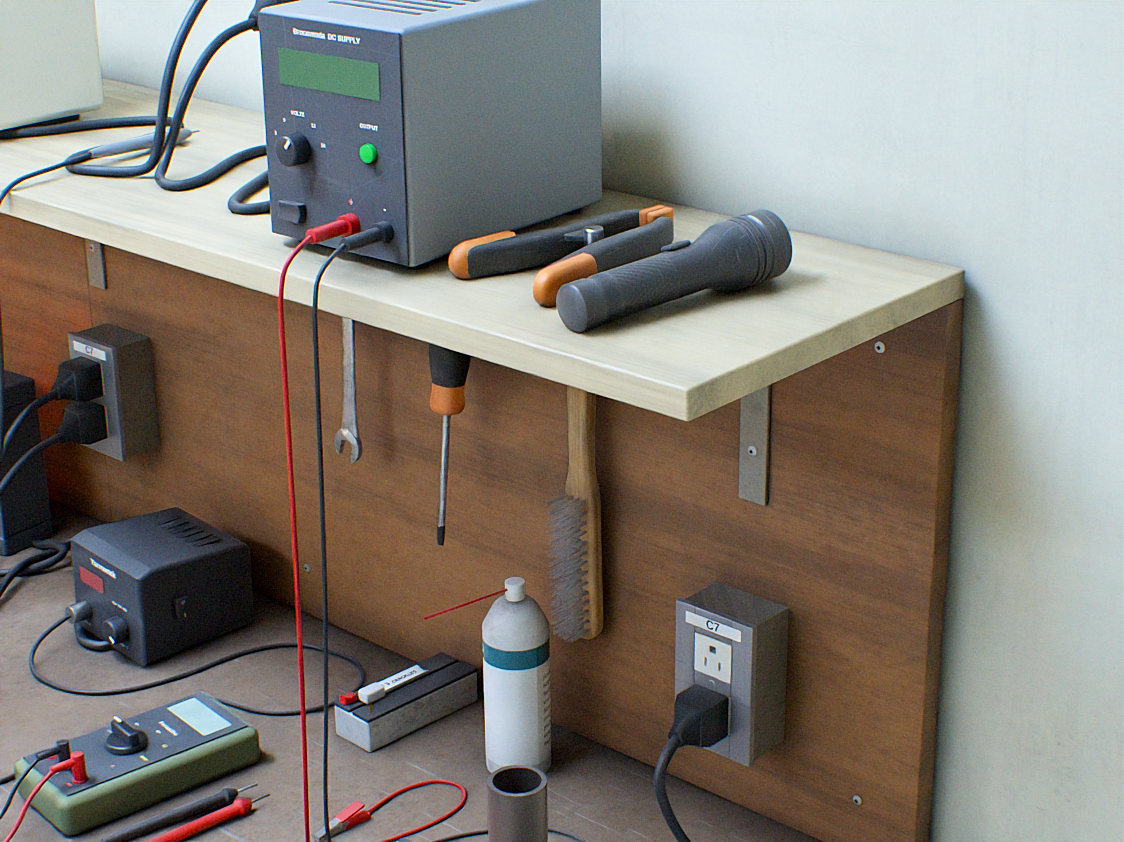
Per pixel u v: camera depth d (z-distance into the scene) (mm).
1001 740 1422
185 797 1599
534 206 1398
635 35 1463
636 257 1325
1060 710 1381
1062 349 1300
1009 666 1399
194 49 1804
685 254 1249
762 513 1476
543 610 1665
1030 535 1357
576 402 1537
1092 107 1238
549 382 1585
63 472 2104
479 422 1653
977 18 1273
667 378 1142
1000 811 1440
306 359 1780
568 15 1381
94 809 1548
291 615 1887
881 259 1344
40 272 2027
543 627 1585
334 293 1305
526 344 1201
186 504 1969
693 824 1556
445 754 1656
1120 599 1324
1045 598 1363
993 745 1428
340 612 1852
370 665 1797
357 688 1751
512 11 1334
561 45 1382
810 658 1485
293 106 1337
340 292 1301
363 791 1605
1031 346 1315
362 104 1296
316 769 1636
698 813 1571
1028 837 1430
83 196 1511
